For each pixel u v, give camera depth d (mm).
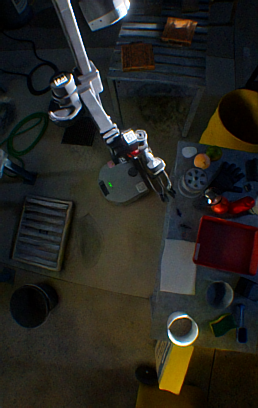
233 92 1071
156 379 1198
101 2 344
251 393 1230
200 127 1671
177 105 1734
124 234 1552
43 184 1700
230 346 789
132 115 1753
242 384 1246
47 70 1976
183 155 986
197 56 1109
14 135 1809
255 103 1113
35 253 1574
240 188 910
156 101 1759
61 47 2034
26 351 1431
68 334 1434
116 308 1446
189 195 910
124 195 1448
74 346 1411
